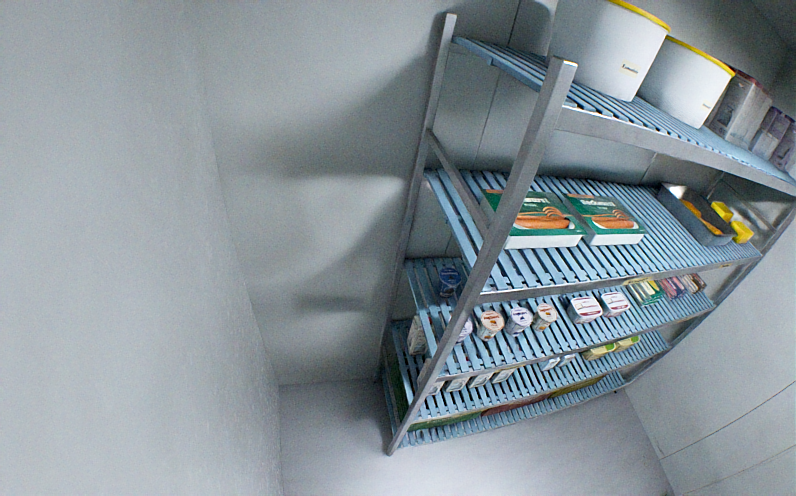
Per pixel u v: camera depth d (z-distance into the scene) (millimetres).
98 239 290
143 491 290
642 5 654
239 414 834
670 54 520
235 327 920
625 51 435
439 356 755
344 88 726
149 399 369
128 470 274
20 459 126
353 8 600
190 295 584
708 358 1343
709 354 1340
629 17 394
